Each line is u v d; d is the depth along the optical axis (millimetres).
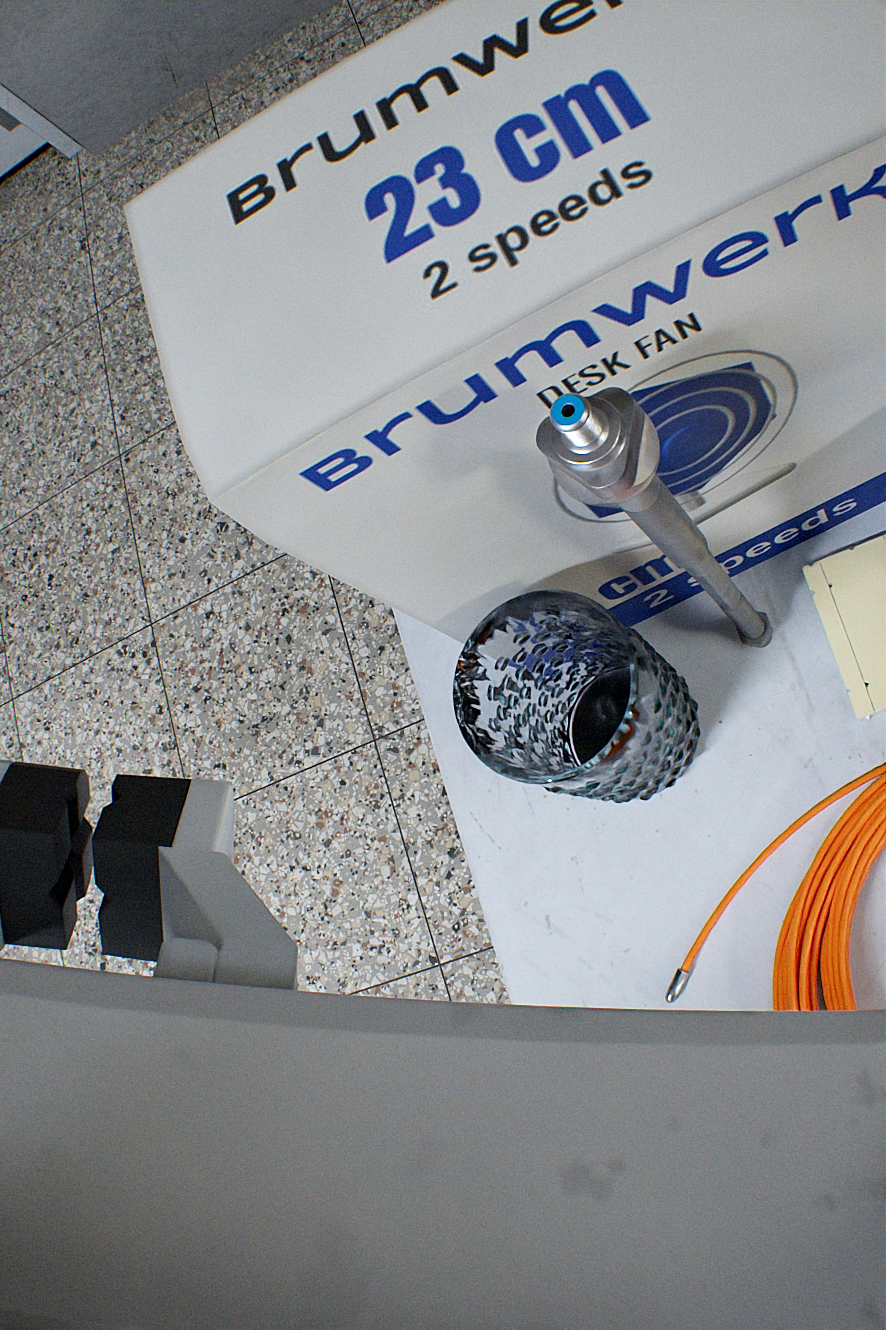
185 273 409
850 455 525
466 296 362
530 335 361
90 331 1915
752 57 339
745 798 598
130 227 428
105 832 132
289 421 376
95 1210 77
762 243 352
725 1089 96
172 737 1677
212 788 143
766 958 578
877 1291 77
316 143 399
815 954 560
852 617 584
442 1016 101
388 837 1517
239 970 113
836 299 395
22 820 132
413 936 1478
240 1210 79
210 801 141
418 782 1516
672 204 339
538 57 370
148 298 415
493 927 636
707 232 338
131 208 430
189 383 397
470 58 381
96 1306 69
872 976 556
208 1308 71
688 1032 102
